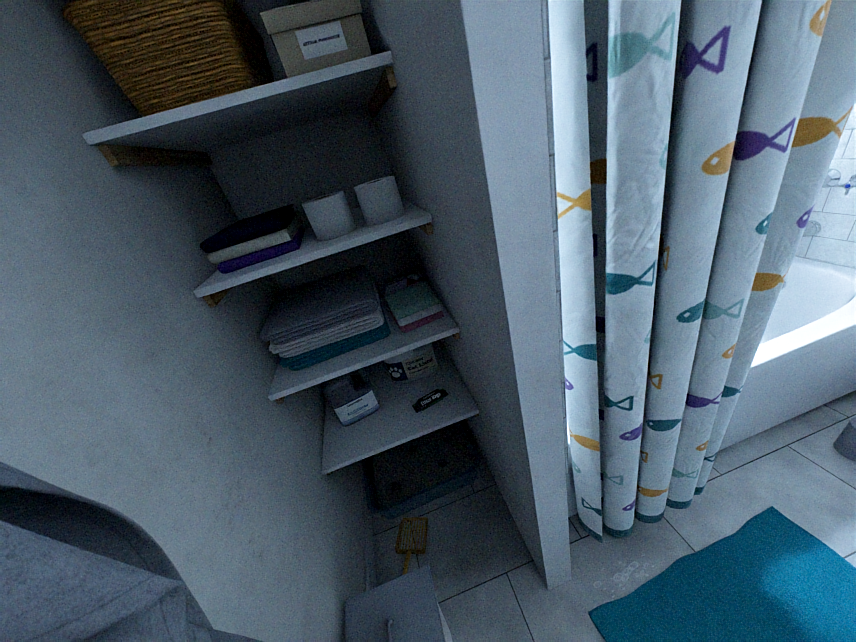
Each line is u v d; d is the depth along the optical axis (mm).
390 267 1327
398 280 1196
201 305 718
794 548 950
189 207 816
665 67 365
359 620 787
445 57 381
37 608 210
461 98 378
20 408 336
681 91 426
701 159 432
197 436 567
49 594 214
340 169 1121
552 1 367
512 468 881
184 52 572
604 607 943
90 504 298
